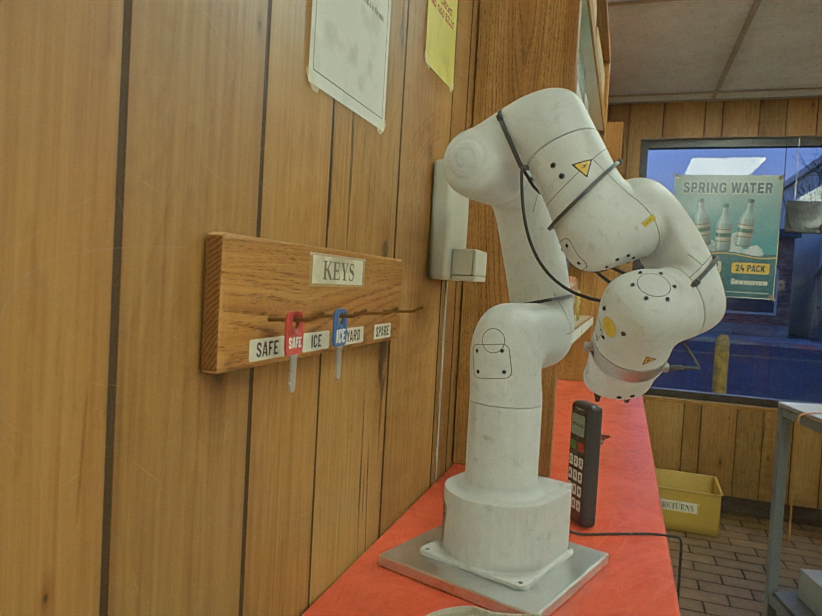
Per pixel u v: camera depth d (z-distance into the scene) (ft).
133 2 1.159
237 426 1.568
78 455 1.105
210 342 1.386
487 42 3.571
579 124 2.119
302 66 1.759
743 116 11.774
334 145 1.980
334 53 1.919
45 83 0.997
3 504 0.972
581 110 2.153
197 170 1.362
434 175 2.951
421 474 3.114
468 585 2.095
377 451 2.513
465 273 2.967
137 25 1.172
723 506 11.945
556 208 2.130
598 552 2.424
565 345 2.470
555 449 4.126
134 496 1.242
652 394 12.458
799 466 11.560
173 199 1.296
